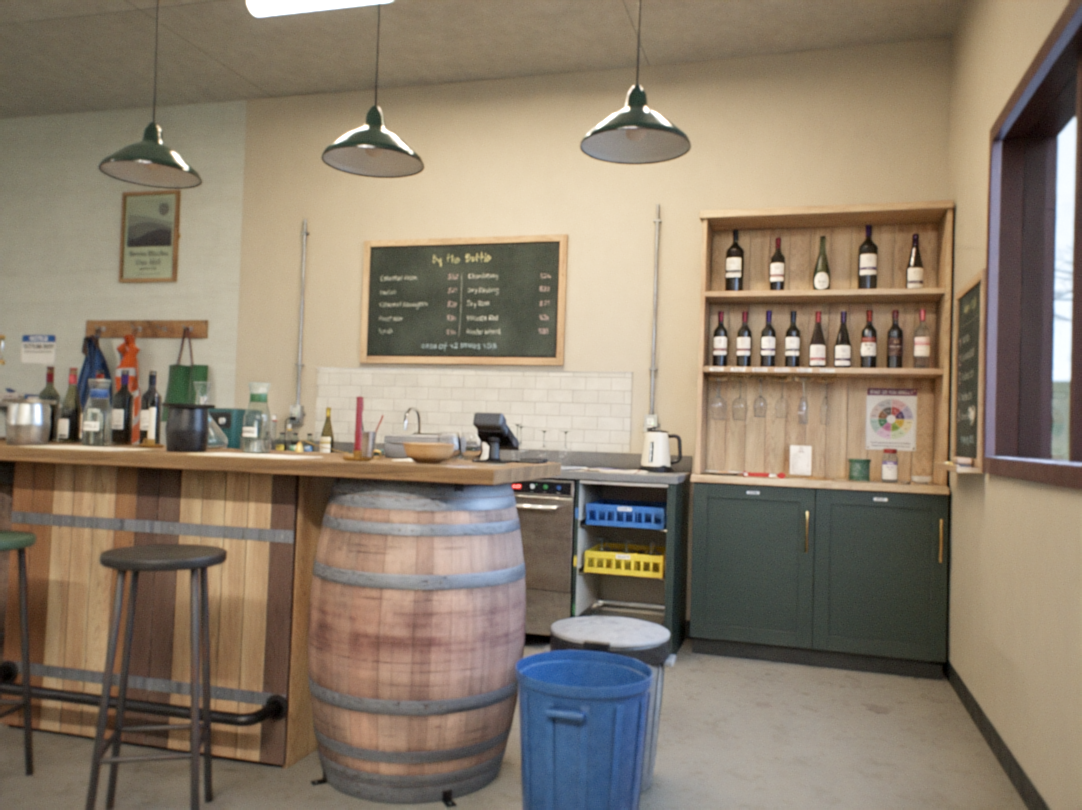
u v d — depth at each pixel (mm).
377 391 5384
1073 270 2616
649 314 4934
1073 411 2579
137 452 2804
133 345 5782
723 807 2639
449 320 5260
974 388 3591
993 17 3525
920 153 4566
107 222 6018
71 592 3052
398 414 5338
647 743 2720
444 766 2588
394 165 3127
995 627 3191
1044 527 2587
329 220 5535
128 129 5997
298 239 5593
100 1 4480
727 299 4629
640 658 2664
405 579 2544
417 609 2538
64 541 3069
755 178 4797
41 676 3074
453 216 5296
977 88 3803
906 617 4175
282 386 5586
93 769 2263
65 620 3055
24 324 6185
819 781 2868
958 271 4123
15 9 4612
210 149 5806
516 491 4508
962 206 4070
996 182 3393
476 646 2599
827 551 4278
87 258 6054
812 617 4287
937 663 4169
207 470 2917
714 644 4462
